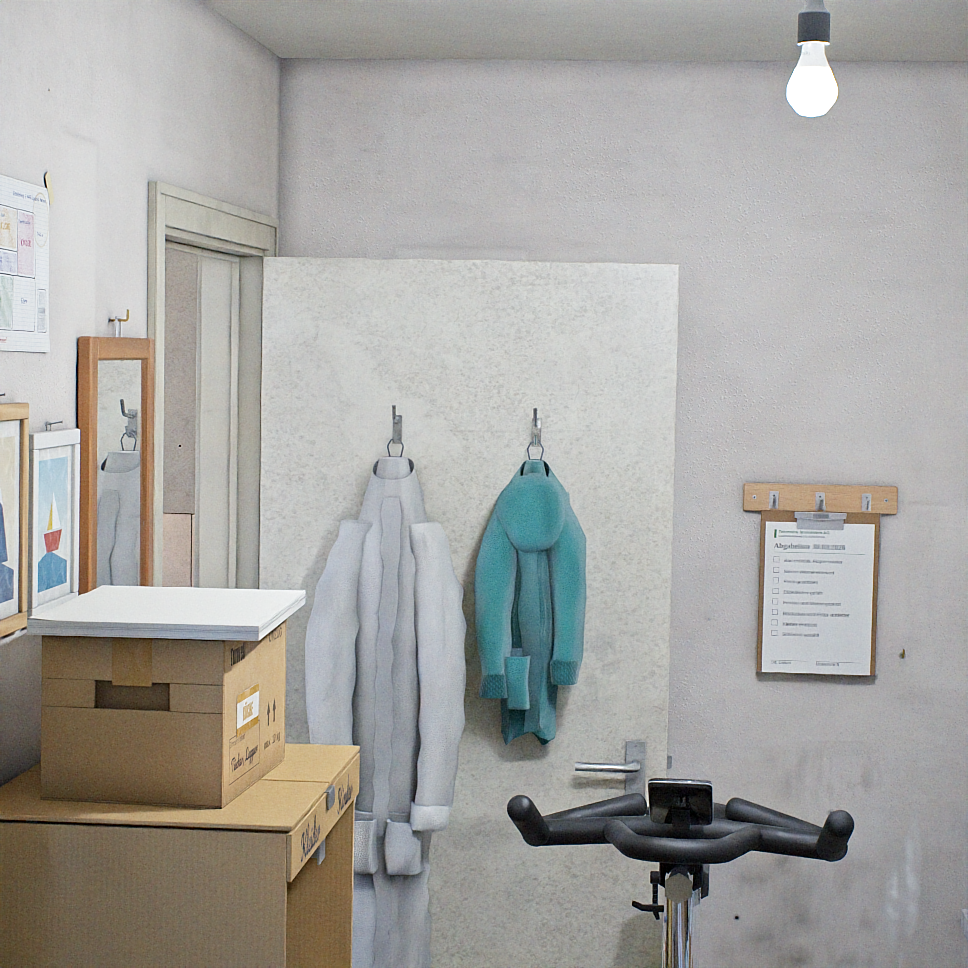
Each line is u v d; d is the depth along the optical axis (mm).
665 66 4185
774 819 3269
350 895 2894
